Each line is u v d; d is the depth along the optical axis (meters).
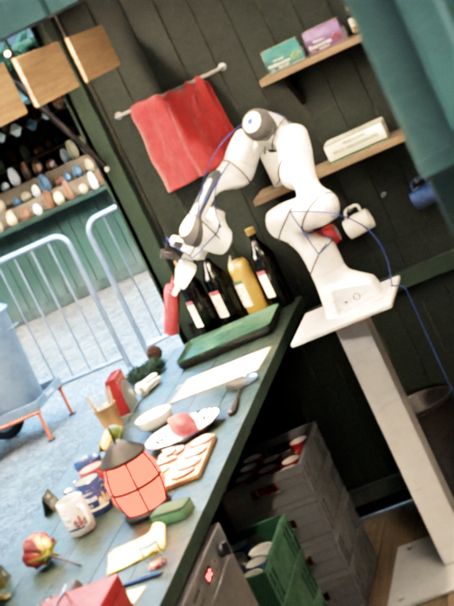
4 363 9.439
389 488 5.629
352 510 5.231
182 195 5.485
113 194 5.481
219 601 3.463
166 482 3.922
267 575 4.103
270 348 4.876
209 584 3.444
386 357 4.860
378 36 0.763
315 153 5.362
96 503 3.960
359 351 4.803
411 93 0.769
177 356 5.437
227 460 3.939
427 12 0.740
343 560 4.905
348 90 5.283
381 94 5.268
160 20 5.328
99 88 5.430
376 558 5.286
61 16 5.383
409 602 4.810
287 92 5.321
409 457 4.870
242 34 5.293
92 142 5.442
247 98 5.350
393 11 0.760
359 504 5.666
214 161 5.339
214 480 3.804
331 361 5.572
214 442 4.124
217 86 5.356
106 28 5.368
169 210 5.508
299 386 5.619
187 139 5.329
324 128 5.333
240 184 4.927
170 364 5.362
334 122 5.321
